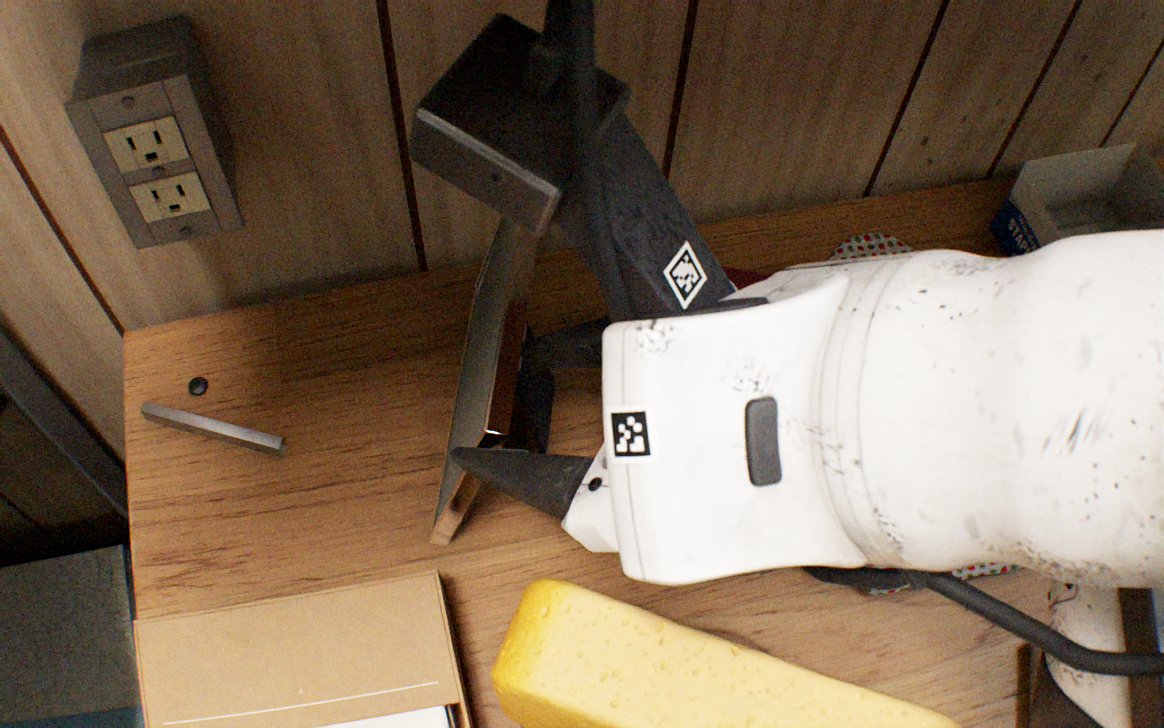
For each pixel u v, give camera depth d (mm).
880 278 254
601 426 564
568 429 562
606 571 525
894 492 236
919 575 269
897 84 577
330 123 499
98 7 389
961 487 225
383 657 449
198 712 430
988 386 215
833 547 253
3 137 437
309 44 448
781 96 565
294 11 428
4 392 600
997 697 495
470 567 523
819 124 596
